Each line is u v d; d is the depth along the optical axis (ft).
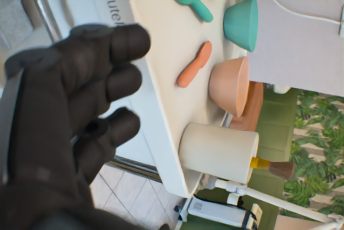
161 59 0.864
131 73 0.354
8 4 1.135
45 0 0.584
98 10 0.584
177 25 0.926
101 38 0.262
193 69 1.032
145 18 0.728
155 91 0.719
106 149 0.365
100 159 0.344
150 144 0.939
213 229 9.323
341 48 1.668
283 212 9.428
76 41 0.243
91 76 0.272
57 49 0.226
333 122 11.939
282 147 11.593
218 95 1.345
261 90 8.994
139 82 0.366
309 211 2.099
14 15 1.196
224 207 9.085
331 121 12.012
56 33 0.653
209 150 1.083
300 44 1.827
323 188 9.669
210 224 9.485
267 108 13.512
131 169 1.297
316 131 11.810
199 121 1.352
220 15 1.394
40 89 0.169
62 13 0.742
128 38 0.290
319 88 2.023
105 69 0.289
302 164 10.751
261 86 8.848
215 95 1.365
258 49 2.037
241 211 8.834
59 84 0.197
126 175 5.743
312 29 1.688
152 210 7.361
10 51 1.286
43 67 0.194
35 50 0.217
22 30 1.265
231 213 8.861
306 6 1.583
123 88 0.351
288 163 0.958
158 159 0.998
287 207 2.226
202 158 1.097
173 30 0.905
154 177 1.247
